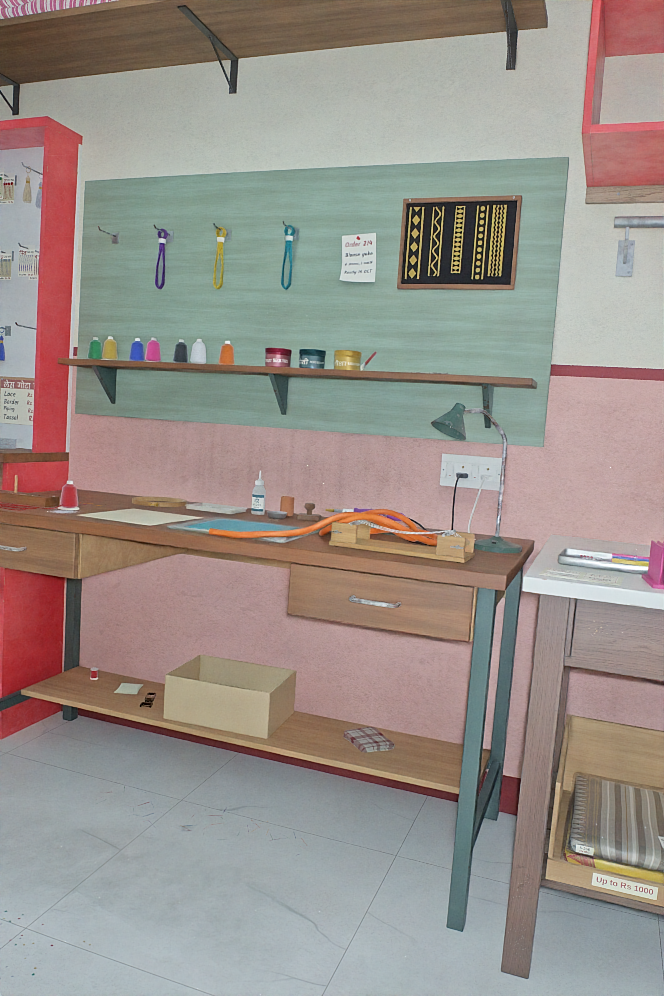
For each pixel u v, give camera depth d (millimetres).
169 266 2378
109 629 2567
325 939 1567
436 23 1993
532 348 2028
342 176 2171
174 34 2144
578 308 1999
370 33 2069
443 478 2102
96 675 2468
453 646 2173
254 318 2293
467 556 1642
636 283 1947
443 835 2012
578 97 1962
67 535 1879
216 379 2349
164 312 2395
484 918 1670
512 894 1482
